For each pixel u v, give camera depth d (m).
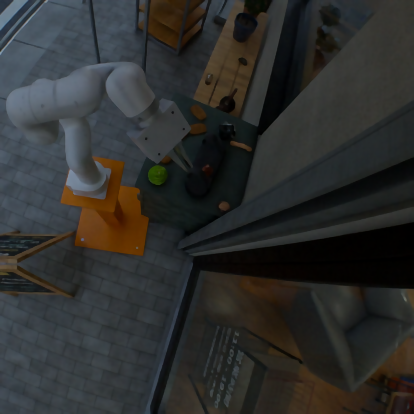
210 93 1.594
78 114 0.458
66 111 0.444
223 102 1.526
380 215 0.329
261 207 0.525
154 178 0.876
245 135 1.081
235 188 1.007
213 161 0.954
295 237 0.561
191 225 1.335
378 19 0.455
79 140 0.702
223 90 1.627
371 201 0.321
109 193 0.962
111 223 1.695
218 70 1.660
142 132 0.516
